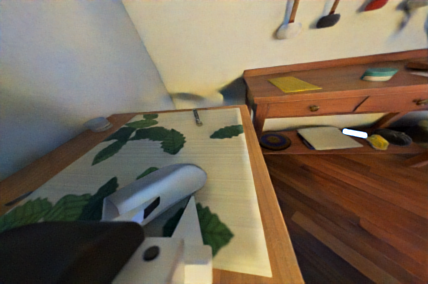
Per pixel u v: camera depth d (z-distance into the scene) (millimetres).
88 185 206
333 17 518
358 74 554
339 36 628
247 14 589
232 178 184
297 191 820
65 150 312
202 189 175
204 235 132
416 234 589
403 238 584
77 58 401
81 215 167
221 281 106
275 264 109
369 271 519
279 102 515
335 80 528
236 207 150
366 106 498
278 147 958
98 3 477
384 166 885
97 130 365
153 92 793
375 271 517
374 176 836
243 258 114
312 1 540
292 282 100
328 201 749
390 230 612
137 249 50
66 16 379
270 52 708
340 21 584
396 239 584
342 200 744
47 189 207
